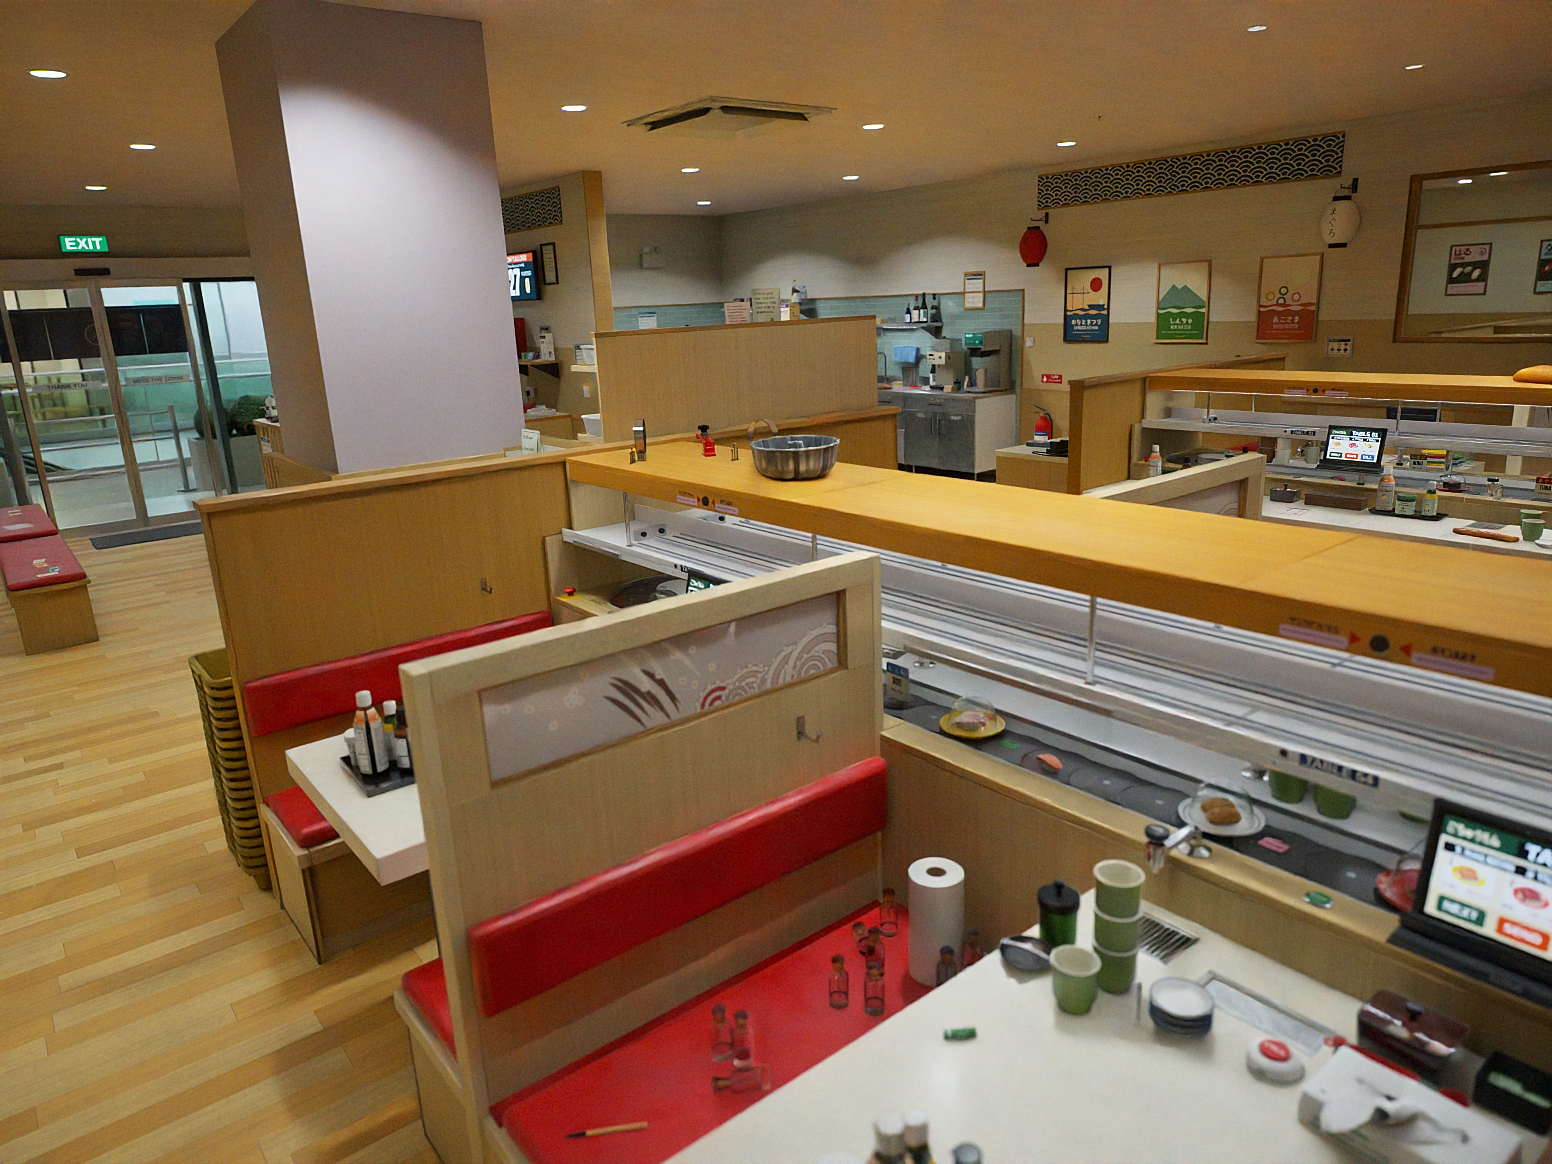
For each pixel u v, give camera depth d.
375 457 3.774
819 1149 1.359
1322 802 1.865
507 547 3.495
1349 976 1.597
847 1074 1.487
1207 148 7.896
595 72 4.625
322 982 2.868
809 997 2.073
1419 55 5.063
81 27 3.579
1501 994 1.430
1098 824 1.922
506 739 1.797
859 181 9.587
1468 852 1.350
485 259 3.900
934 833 2.284
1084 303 8.992
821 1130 1.390
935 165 8.625
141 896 3.341
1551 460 5.203
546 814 1.846
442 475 3.294
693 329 3.924
